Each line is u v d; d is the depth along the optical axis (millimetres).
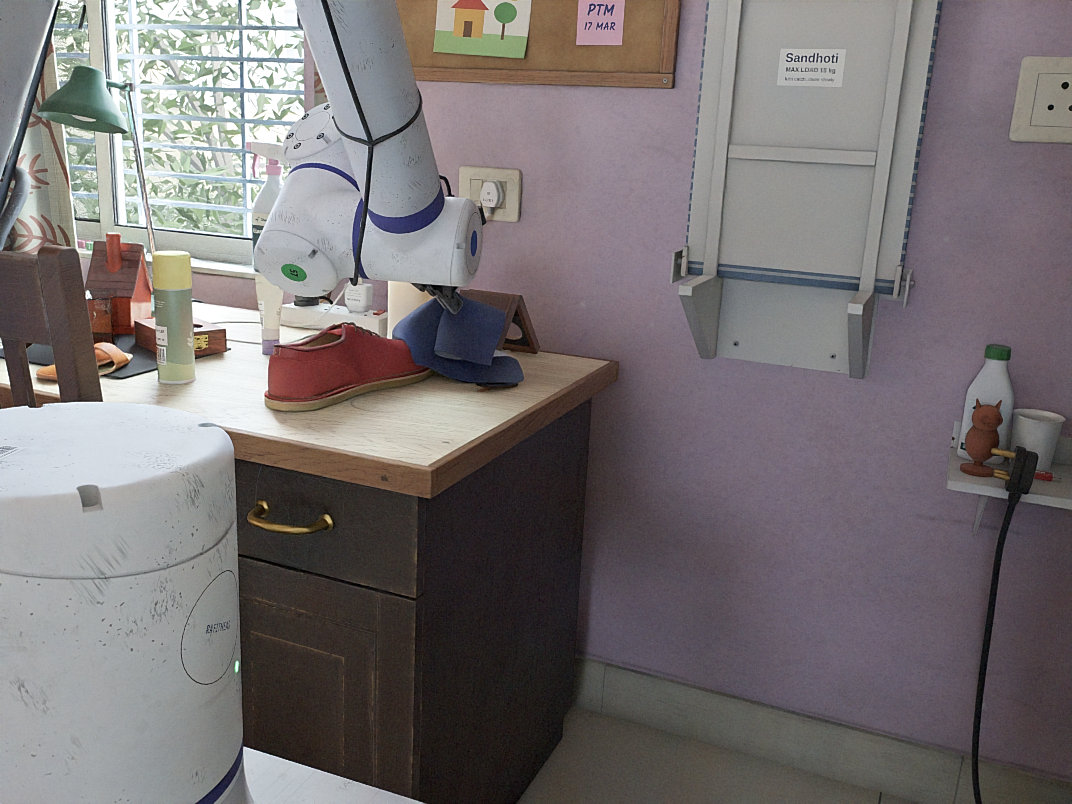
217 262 2046
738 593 1674
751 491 1626
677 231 1582
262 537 1188
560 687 1655
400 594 1134
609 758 1691
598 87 1582
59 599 408
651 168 1577
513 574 1383
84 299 1098
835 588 1605
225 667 485
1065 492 1308
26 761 422
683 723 1757
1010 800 1556
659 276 1609
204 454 460
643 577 1738
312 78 1786
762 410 1590
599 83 1563
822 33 1388
